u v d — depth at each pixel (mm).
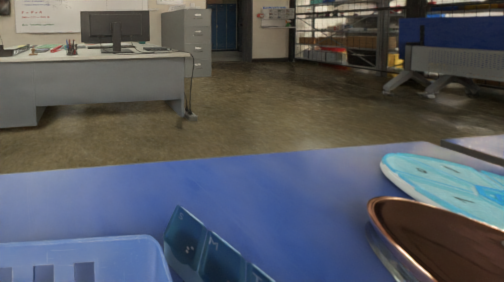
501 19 1209
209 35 2143
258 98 1496
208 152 866
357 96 1506
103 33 1124
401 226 110
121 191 160
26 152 886
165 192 158
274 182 167
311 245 119
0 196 157
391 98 1456
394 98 1455
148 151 880
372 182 165
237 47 4251
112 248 89
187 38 2122
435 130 1015
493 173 173
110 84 1010
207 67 2157
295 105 1356
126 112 1286
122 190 161
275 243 120
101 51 1093
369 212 119
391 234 106
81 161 820
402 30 1591
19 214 141
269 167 184
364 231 126
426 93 1456
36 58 941
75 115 1253
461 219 114
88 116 1236
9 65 961
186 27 2116
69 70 988
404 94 1533
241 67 2612
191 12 2114
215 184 165
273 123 1113
